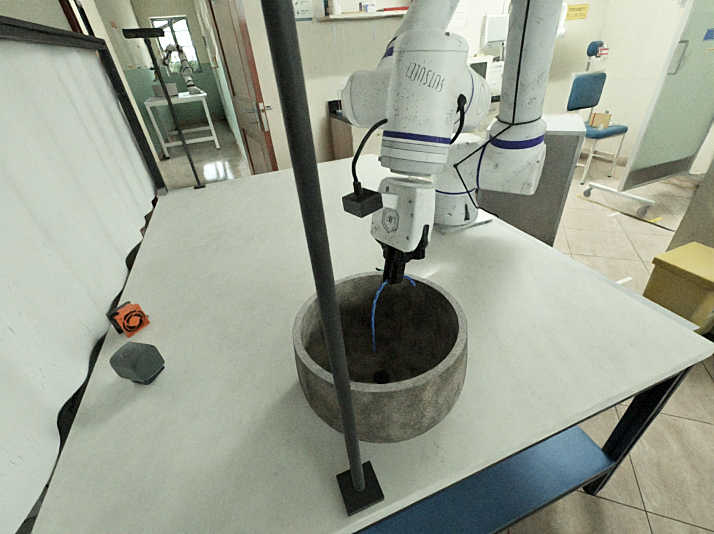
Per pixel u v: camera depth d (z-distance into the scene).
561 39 3.350
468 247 1.109
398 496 0.513
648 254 2.209
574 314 0.810
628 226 2.535
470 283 0.945
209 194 1.764
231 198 1.686
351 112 0.618
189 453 0.595
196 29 7.909
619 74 3.428
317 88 2.738
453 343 0.648
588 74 3.104
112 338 0.869
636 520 1.033
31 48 0.948
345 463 0.560
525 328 0.784
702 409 1.308
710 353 0.707
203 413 0.661
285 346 0.796
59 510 0.534
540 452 0.998
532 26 0.792
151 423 0.652
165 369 0.766
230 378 0.729
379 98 0.573
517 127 0.950
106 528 0.508
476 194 3.287
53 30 0.987
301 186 0.238
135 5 7.330
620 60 3.387
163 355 0.803
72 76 1.170
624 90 3.426
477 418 0.608
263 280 1.041
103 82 1.485
